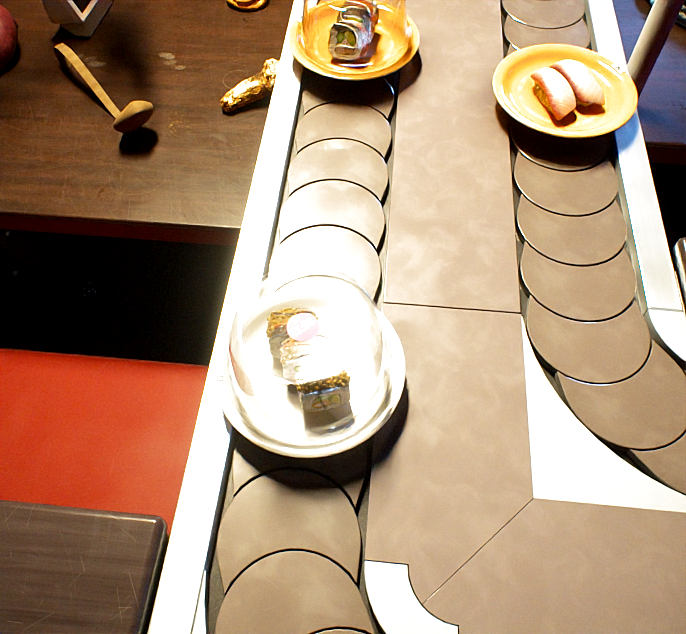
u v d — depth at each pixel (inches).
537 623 16.61
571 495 18.41
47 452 43.73
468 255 23.11
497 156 25.80
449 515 18.13
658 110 45.36
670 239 76.04
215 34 50.75
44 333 69.96
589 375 20.63
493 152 25.92
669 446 19.32
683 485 18.67
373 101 27.92
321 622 16.83
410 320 21.65
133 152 43.68
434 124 26.86
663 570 17.28
